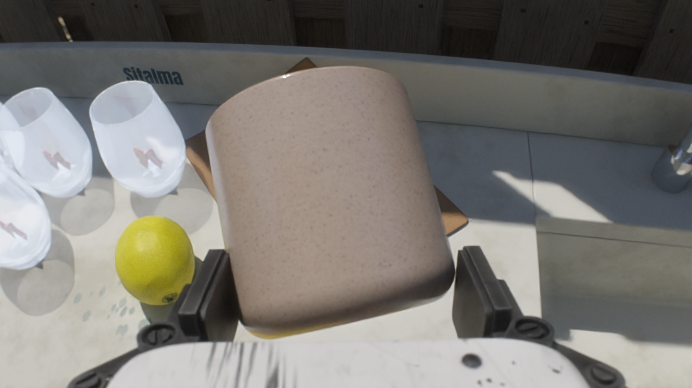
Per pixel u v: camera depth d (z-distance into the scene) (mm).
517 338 124
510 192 544
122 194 566
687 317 597
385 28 702
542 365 95
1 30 809
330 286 140
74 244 522
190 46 598
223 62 600
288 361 97
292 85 155
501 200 538
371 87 162
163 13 761
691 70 651
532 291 465
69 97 695
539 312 451
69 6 772
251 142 156
